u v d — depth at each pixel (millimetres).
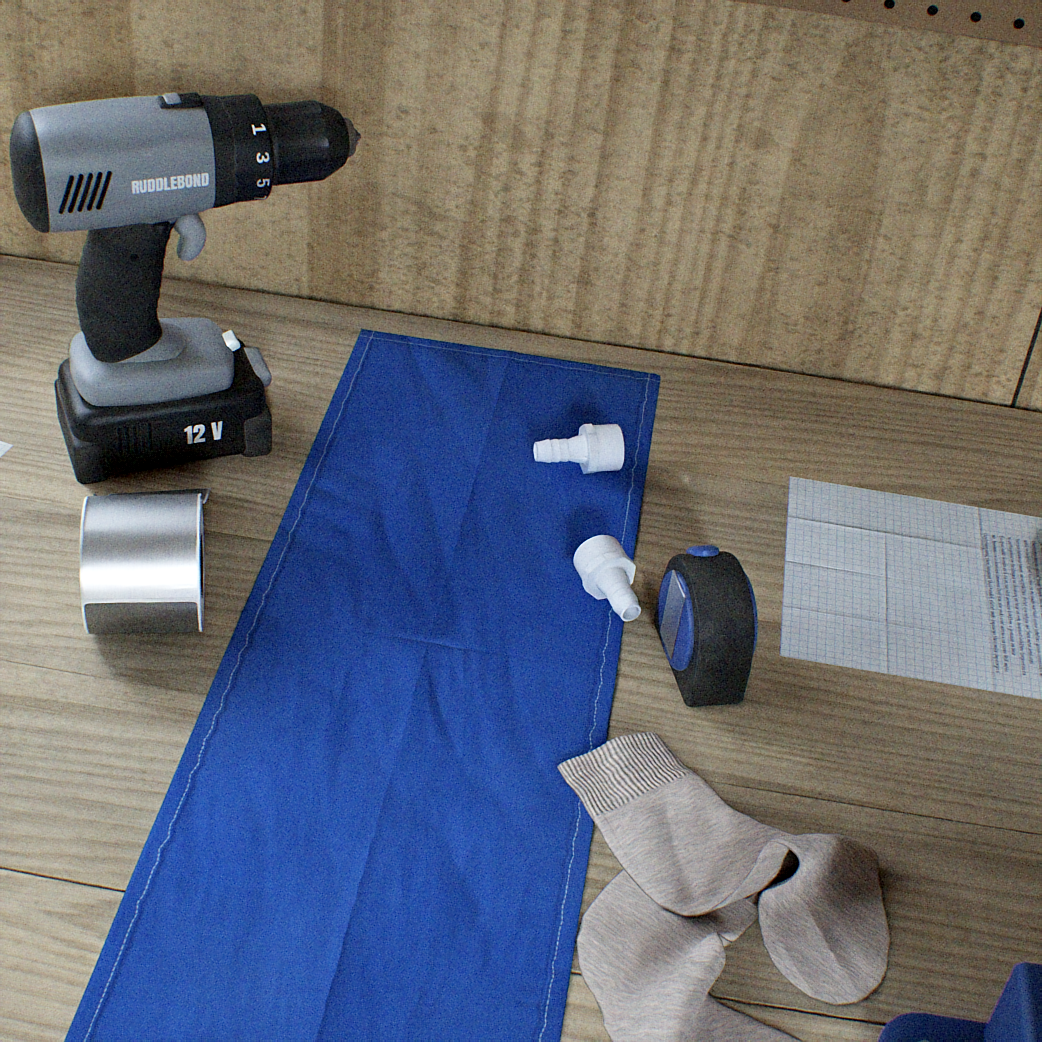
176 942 748
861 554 1004
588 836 817
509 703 883
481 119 1083
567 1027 732
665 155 1079
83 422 977
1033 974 685
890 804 849
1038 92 1013
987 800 856
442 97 1077
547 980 749
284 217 1150
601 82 1054
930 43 1005
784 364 1161
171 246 1178
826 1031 740
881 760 873
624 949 764
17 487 990
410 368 1118
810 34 1014
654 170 1086
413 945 758
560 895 787
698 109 1055
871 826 837
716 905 772
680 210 1101
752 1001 750
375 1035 720
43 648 887
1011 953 781
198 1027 715
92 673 876
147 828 799
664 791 834
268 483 1012
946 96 1024
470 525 995
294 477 1019
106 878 774
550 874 797
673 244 1117
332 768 838
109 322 960
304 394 1087
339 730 858
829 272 1112
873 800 851
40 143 874
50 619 905
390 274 1165
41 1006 717
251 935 755
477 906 778
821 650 935
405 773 839
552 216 1118
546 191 1108
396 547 974
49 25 1086
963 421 1124
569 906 783
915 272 1102
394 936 761
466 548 978
